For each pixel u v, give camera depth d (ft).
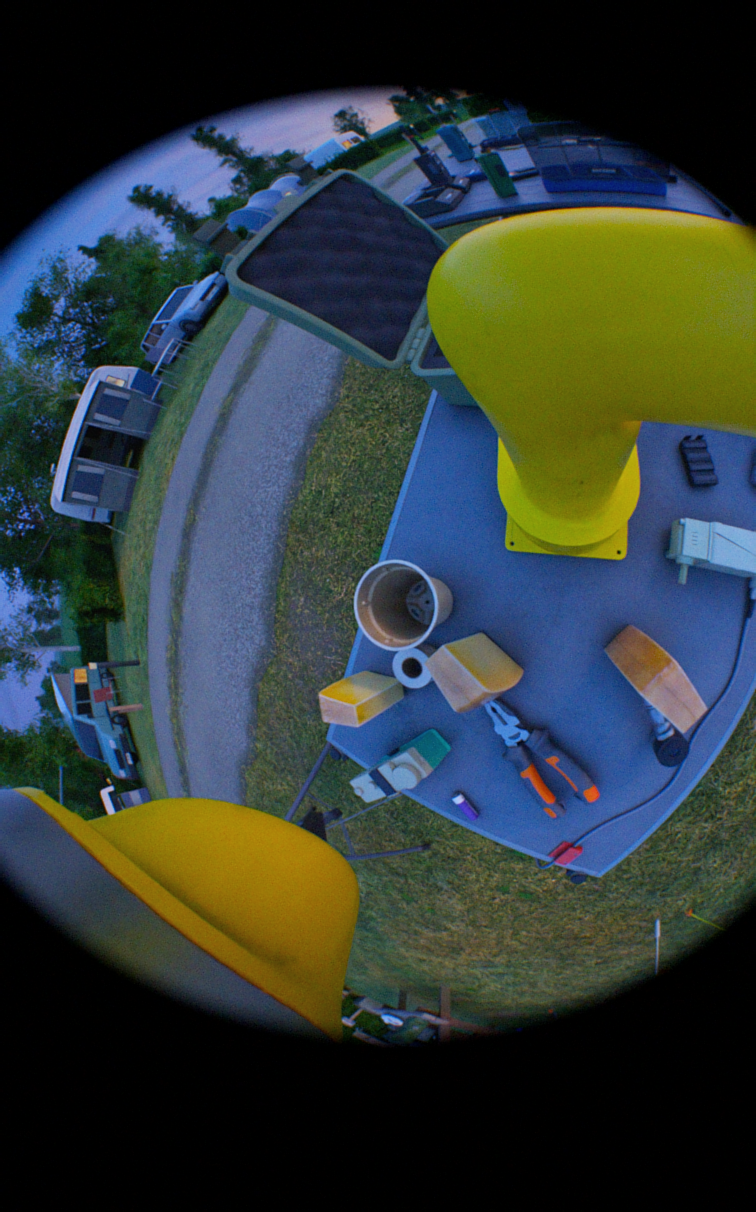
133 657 13.782
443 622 1.102
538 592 0.919
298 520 4.648
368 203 0.515
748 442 0.463
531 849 0.743
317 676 4.161
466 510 1.085
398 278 0.796
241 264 0.461
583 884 1.574
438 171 0.531
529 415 0.264
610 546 0.779
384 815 3.313
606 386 0.175
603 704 0.746
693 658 0.591
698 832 1.033
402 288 0.807
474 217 0.707
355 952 3.178
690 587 0.625
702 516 0.605
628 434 0.301
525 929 1.603
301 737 4.328
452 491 1.122
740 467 0.499
